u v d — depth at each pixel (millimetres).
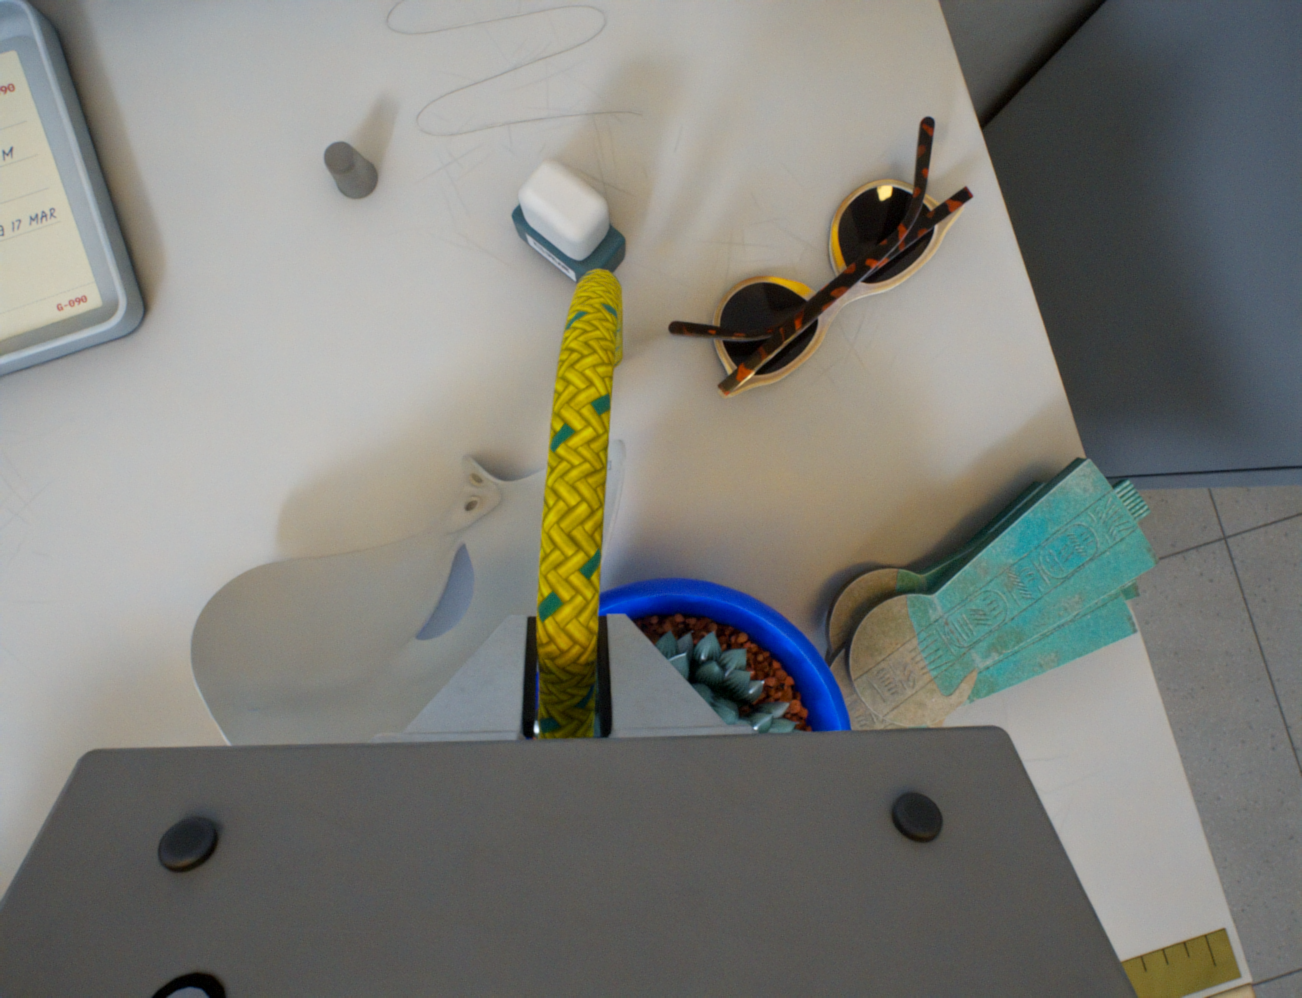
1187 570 1133
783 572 355
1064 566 318
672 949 88
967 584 317
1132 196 711
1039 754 355
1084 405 873
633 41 363
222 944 85
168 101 355
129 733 343
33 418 347
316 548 349
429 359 354
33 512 346
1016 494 359
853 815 102
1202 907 354
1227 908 354
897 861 98
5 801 340
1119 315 774
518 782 103
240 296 352
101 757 101
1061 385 362
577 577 146
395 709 247
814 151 363
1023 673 324
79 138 339
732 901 93
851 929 91
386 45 359
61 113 335
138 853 92
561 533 146
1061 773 355
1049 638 325
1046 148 808
